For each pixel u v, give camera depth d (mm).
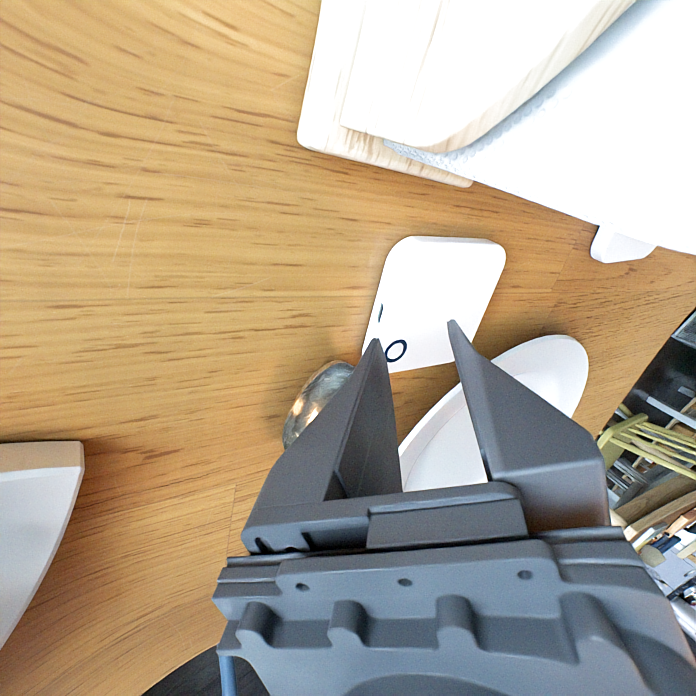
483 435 89
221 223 119
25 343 109
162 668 242
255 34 98
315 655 76
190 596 218
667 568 4838
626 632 64
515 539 68
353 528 85
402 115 87
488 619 70
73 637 186
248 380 156
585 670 62
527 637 66
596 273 249
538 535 71
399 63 87
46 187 94
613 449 1846
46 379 117
